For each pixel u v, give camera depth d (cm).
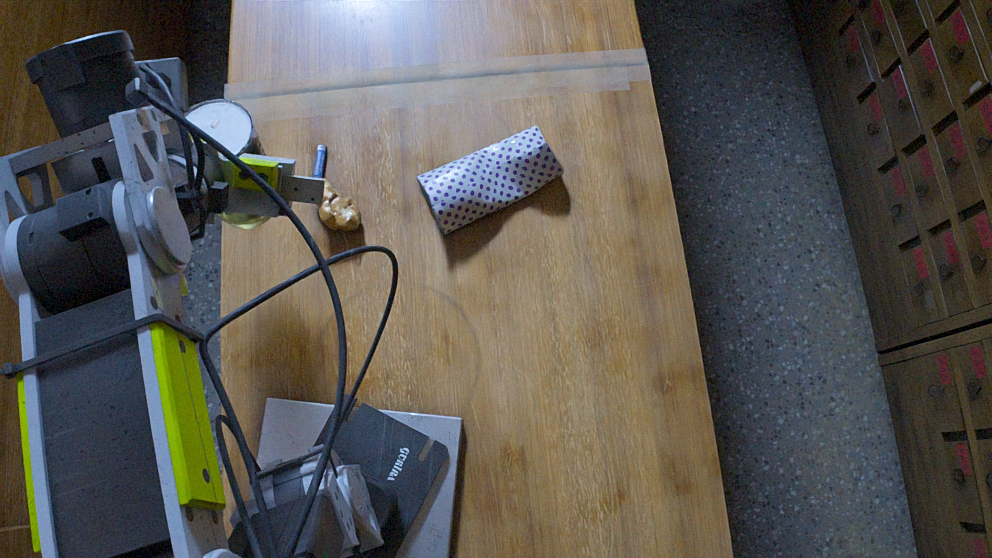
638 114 80.6
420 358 72.4
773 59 183.4
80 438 26.2
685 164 174.1
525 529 68.0
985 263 121.2
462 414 70.9
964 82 121.1
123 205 29.2
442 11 83.9
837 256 168.4
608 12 84.4
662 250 76.1
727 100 179.5
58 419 26.6
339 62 81.7
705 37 184.7
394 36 82.8
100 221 28.3
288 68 81.4
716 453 70.3
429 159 78.5
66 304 29.8
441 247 75.7
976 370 125.9
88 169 35.3
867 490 153.2
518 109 80.4
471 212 74.0
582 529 68.1
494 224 76.5
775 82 181.4
